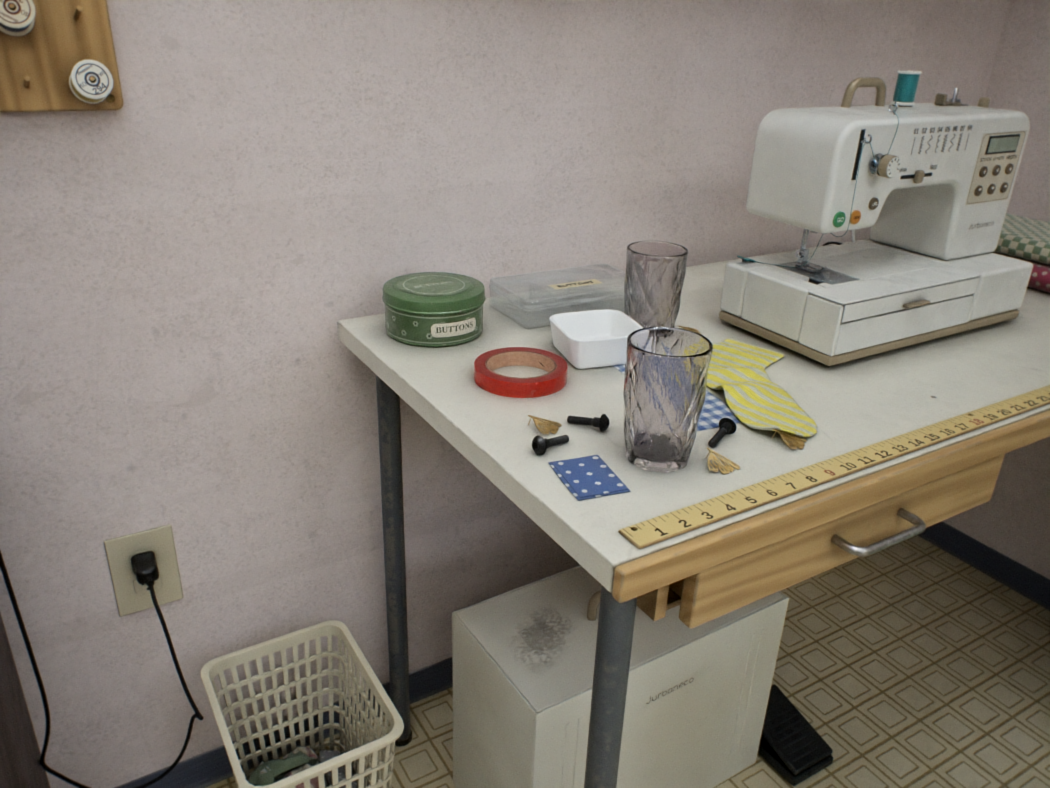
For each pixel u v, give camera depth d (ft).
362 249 3.652
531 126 3.860
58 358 3.176
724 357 3.360
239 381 3.585
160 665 3.908
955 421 2.889
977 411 2.971
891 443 2.721
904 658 5.333
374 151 3.515
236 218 3.323
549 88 3.834
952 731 4.798
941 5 4.997
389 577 4.096
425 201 3.723
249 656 3.954
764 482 2.463
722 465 2.542
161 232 3.198
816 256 3.773
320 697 4.245
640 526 2.228
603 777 2.632
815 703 4.953
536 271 4.183
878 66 4.913
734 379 3.154
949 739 4.743
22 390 3.153
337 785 3.473
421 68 3.487
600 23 3.846
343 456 4.000
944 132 3.387
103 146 2.990
